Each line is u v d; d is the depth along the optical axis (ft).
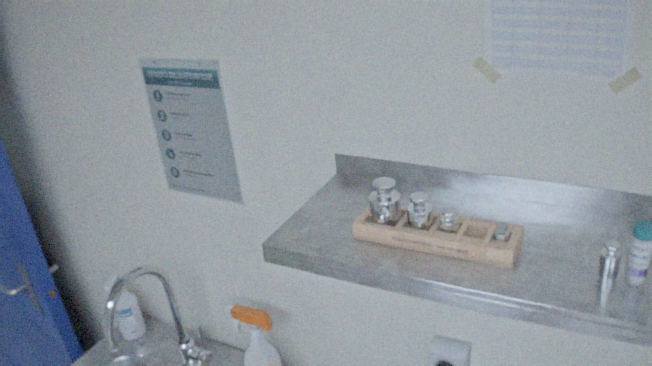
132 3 3.800
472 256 2.601
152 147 4.339
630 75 2.530
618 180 2.769
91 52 4.213
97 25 4.056
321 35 3.227
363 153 3.443
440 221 2.708
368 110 3.297
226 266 4.537
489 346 3.629
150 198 4.627
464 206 3.064
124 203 4.837
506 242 2.562
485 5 2.713
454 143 3.128
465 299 2.470
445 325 3.727
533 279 2.445
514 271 2.512
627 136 2.656
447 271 2.570
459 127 3.072
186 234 4.604
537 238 2.720
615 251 2.349
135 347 4.937
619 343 3.157
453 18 2.826
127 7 3.838
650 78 2.491
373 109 3.278
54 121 4.832
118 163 4.634
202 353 4.524
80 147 4.803
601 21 2.485
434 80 3.023
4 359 7.278
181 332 4.520
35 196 5.558
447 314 3.678
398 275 2.591
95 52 4.191
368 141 3.389
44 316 5.354
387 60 3.102
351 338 4.214
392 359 4.108
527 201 3.040
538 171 2.961
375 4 2.991
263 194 3.989
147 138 4.322
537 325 3.380
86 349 6.566
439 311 3.699
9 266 5.349
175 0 3.612
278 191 3.909
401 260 2.684
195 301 4.966
